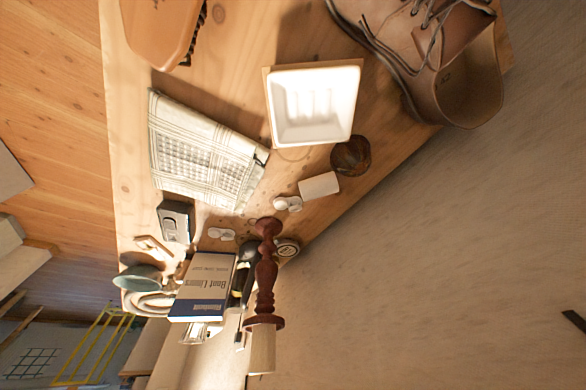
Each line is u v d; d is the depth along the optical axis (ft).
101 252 5.209
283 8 0.583
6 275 3.982
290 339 1.430
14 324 8.178
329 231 1.537
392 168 1.093
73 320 9.266
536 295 0.524
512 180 0.665
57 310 8.170
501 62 0.737
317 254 1.559
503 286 0.587
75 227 4.379
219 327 2.400
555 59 0.683
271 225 1.322
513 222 0.622
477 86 0.669
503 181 0.686
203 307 1.230
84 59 2.234
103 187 3.620
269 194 1.164
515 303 0.552
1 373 7.098
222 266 1.498
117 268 5.924
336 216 1.383
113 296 7.525
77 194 3.689
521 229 0.600
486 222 0.685
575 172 0.545
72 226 4.345
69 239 4.681
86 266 5.685
